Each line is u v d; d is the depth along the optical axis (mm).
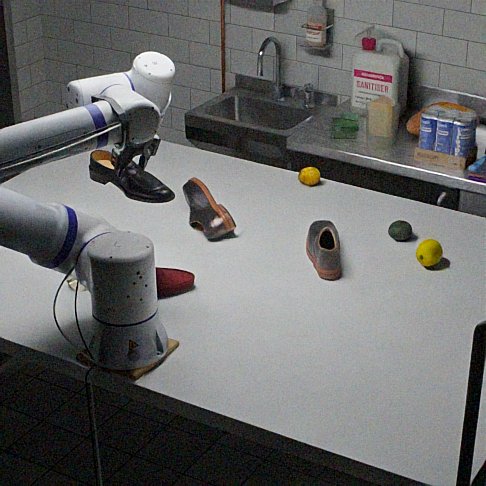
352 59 4141
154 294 2603
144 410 3939
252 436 2507
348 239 3289
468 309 2963
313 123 3926
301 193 3558
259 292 2991
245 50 4331
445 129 3583
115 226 3297
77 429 3823
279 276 3074
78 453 3708
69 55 4737
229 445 3788
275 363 2695
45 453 3698
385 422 2506
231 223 3227
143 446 3760
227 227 3226
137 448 3749
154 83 2541
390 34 4025
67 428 3825
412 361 2730
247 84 4378
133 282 2526
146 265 2535
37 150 2297
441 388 2634
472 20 3860
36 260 2594
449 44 3940
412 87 4057
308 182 3588
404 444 2438
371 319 2895
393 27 4007
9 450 3701
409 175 3641
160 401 2592
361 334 2829
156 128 2444
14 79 4663
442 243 3295
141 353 2609
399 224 3284
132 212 3385
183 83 4536
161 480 3609
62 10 4643
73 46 4704
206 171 3678
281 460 3731
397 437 2459
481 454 2419
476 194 3576
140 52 4561
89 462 3670
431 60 4000
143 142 2444
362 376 2663
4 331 2763
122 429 3836
